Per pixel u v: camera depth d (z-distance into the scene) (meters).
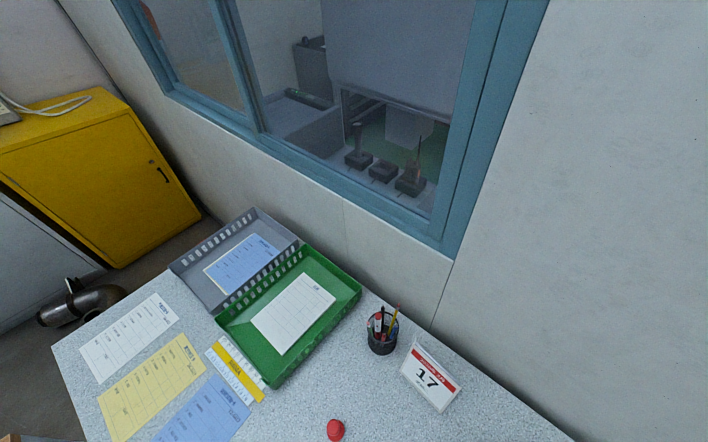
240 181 1.232
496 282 0.548
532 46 0.303
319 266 0.954
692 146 0.269
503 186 0.419
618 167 0.314
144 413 0.683
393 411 0.669
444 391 0.628
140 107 1.664
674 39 0.240
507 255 0.490
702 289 0.332
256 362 0.750
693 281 0.333
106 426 0.671
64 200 1.485
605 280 0.400
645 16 0.243
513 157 0.384
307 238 1.093
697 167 0.275
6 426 1.310
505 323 0.602
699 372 0.393
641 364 0.443
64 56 1.578
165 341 0.799
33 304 1.628
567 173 0.351
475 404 0.674
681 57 0.243
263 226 1.087
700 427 0.443
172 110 1.284
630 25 0.250
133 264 1.896
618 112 0.287
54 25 1.510
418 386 0.688
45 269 1.591
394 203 0.643
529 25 0.297
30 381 1.432
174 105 1.222
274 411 0.676
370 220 0.718
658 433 0.505
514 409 0.666
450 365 0.735
